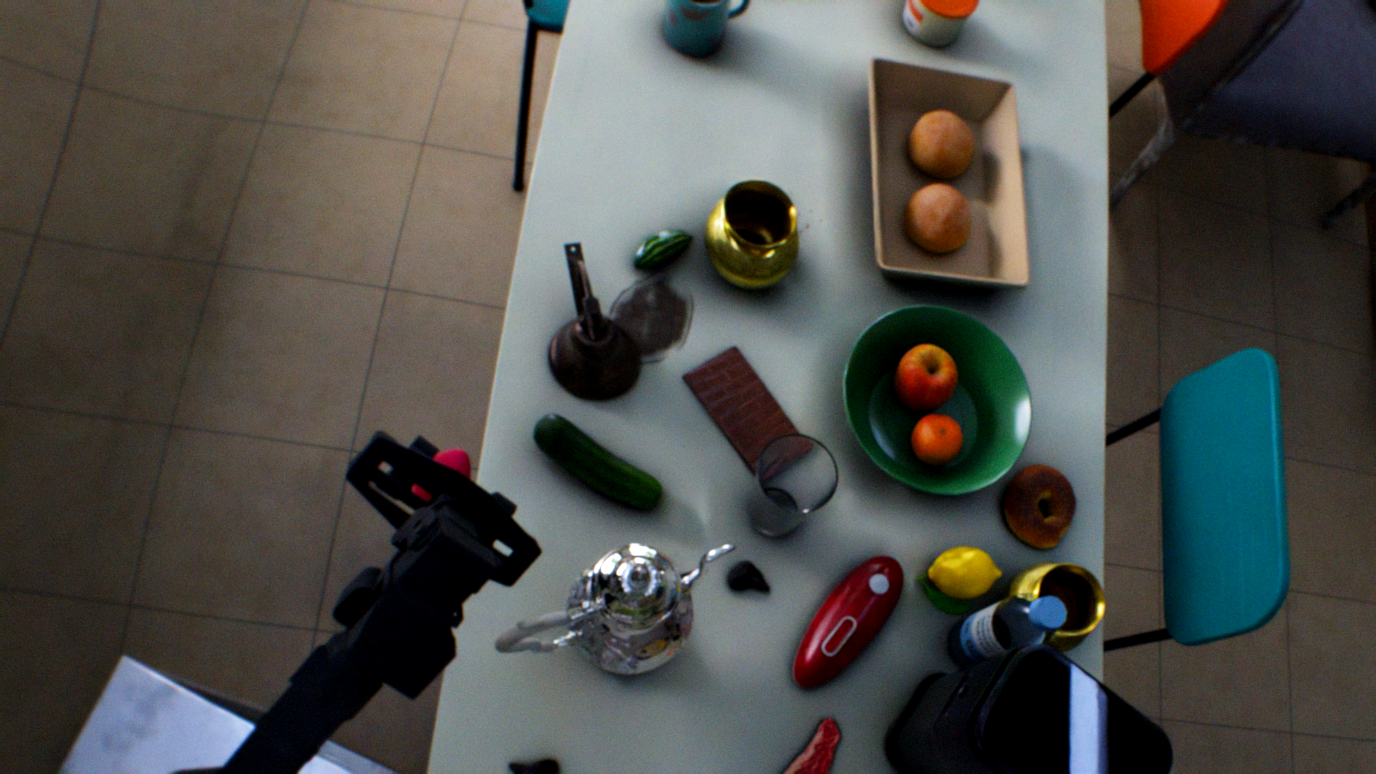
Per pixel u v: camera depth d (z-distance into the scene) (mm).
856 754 1087
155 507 1595
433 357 1789
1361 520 2325
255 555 1631
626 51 1195
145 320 1649
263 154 1773
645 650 909
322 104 1827
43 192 1643
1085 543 1230
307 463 1687
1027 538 1190
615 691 1028
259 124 1782
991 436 1192
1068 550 1221
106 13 1743
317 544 1665
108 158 1686
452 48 1929
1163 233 2342
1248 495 1240
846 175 1246
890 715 1108
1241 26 1778
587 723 1013
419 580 638
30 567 1513
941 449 1139
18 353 1575
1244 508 1243
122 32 1743
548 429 1012
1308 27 1952
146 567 1572
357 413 1730
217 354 1678
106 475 1579
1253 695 2133
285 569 1641
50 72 1693
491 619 1009
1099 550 1233
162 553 1585
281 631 1619
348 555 1676
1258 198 2457
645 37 1207
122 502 1579
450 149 1883
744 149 1212
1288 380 2353
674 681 1047
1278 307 2395
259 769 653
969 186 1291
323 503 1682
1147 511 2159
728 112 1217
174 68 1755
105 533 1561
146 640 1549
